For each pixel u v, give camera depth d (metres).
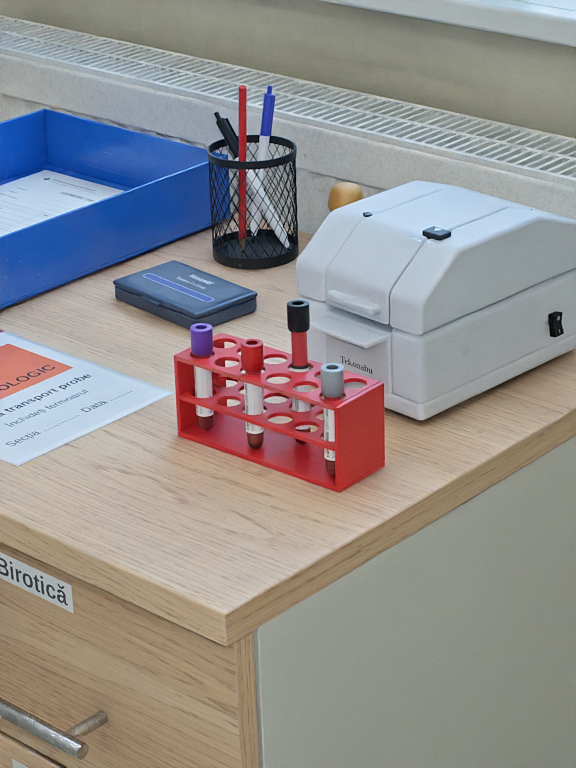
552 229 1.502
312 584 1.291
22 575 1.392
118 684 1.358
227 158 1.853
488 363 1.493
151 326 1.652
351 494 1.368
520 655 1.529
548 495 1.498
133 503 1.366
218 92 1.923
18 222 1.863
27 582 1.390
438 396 1.462
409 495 1.364
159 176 1.923
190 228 1.840
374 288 1.448
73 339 1.631
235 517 1.343
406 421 1.471
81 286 1.739
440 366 1.453
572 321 1.555
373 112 1.856
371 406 1.374
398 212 1.503
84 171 1.996
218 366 1.412
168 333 1.637
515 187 1.695
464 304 1.452
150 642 1.317
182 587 1.260
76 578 1.350
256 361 1.394
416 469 1.400
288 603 1.276
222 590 1.255
